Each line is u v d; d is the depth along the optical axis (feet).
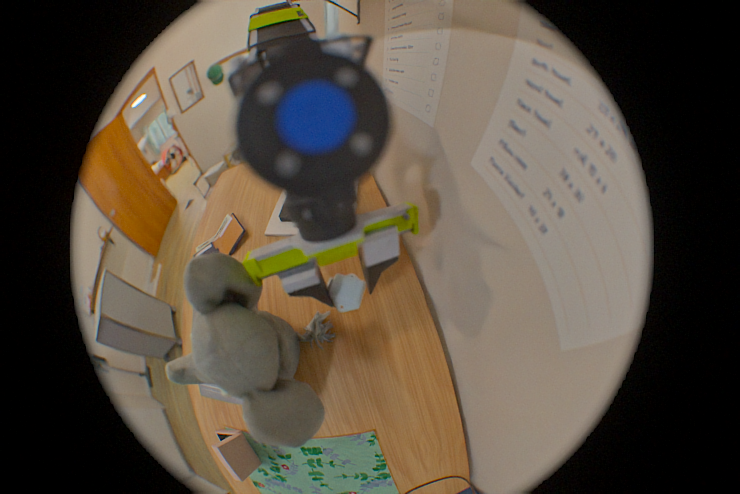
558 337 0.194
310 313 0.904
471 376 0.617
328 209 0.207
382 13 0.324
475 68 0.236
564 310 0.191
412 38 0.347
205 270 0.351
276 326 0.636
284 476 0.288
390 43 0.493
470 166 0.480
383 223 0.536
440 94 0.447
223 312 0.343
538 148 0.203
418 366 0.753
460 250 0.668
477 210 0.514
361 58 0.179
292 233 1.128
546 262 0.261
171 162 6.878
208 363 0.233
